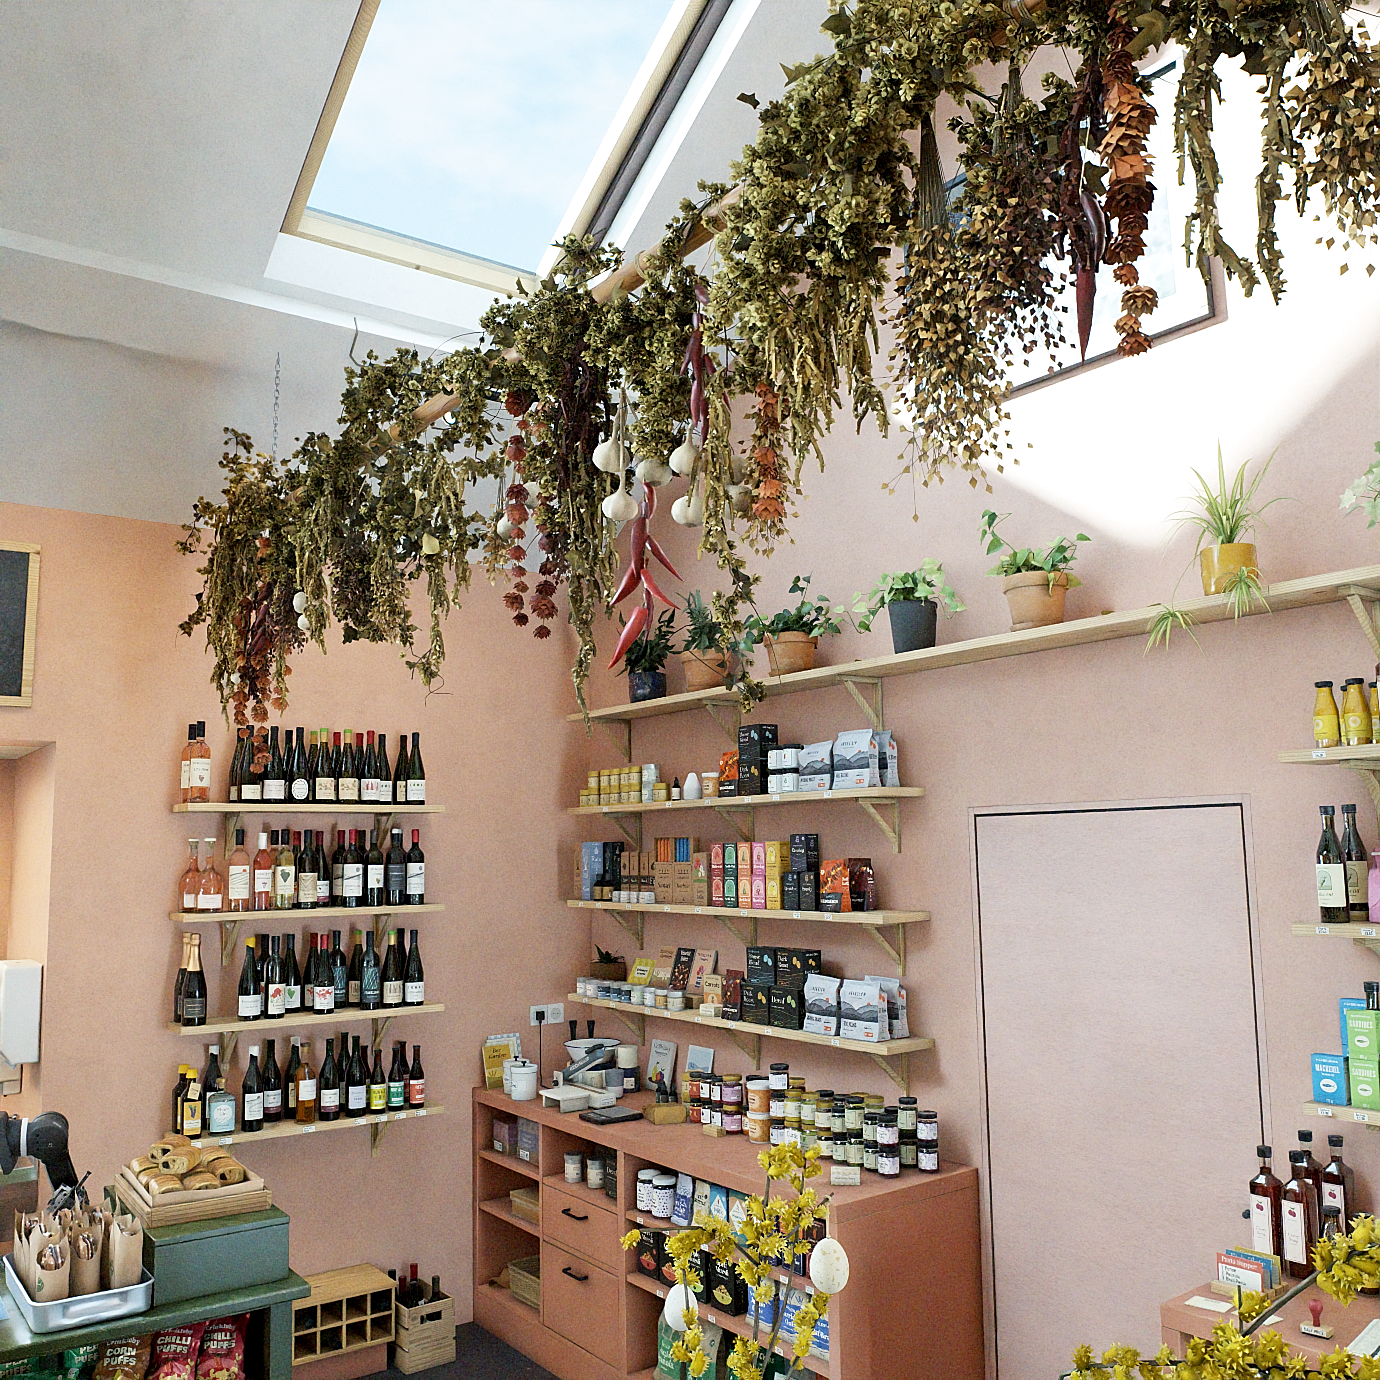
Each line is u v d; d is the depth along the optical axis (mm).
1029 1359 3479
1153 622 3171
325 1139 4689
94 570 4431
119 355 3986
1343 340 2947
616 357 2104
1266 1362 934
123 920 4350
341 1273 4595
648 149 4225
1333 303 2972
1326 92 1174
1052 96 1522
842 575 4344
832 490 4415
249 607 3929
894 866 4048
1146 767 3317
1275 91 1239
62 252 3591
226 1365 2846
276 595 3656
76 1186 3108
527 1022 5272
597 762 5571
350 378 3263
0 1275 2916
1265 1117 2977
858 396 1712
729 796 4460
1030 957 3584
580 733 5609
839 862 3999
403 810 4816
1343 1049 2798
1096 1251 3331
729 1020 4351
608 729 5301
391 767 5039
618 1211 4162
